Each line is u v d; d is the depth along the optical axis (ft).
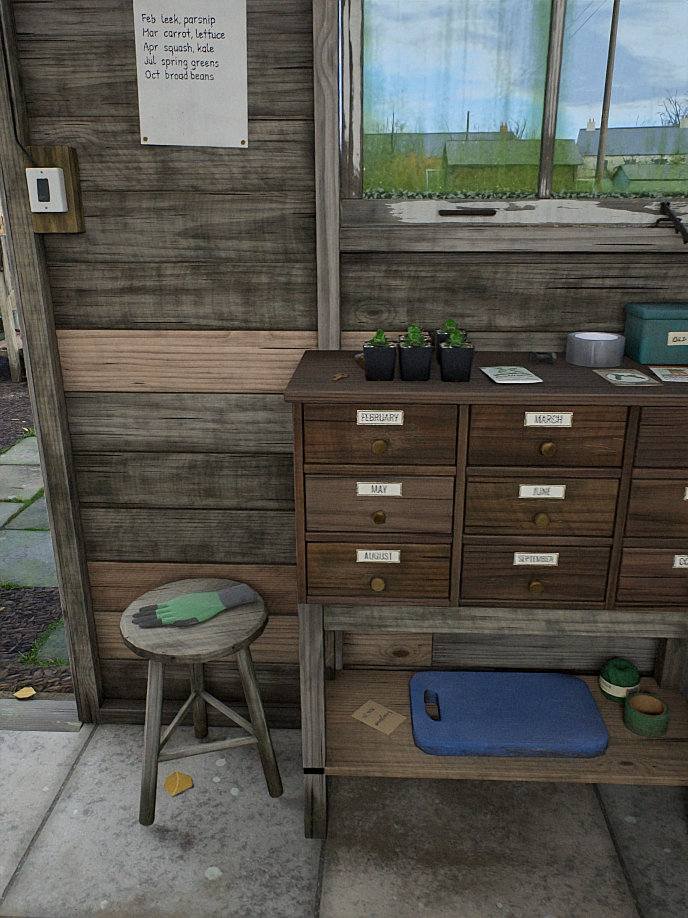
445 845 5.013
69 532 5.594
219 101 4.691
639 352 4.566
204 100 4.693
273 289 5.080
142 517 5.691
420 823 5.189
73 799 5.405
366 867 4.849
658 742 5.070
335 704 5.457
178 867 4.855
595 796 5.420
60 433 5.333
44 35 4.637
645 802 5.368
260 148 4.786
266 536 5.709
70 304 5.182
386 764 4.878
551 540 4.227
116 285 5.116
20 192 4.791
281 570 5.788
